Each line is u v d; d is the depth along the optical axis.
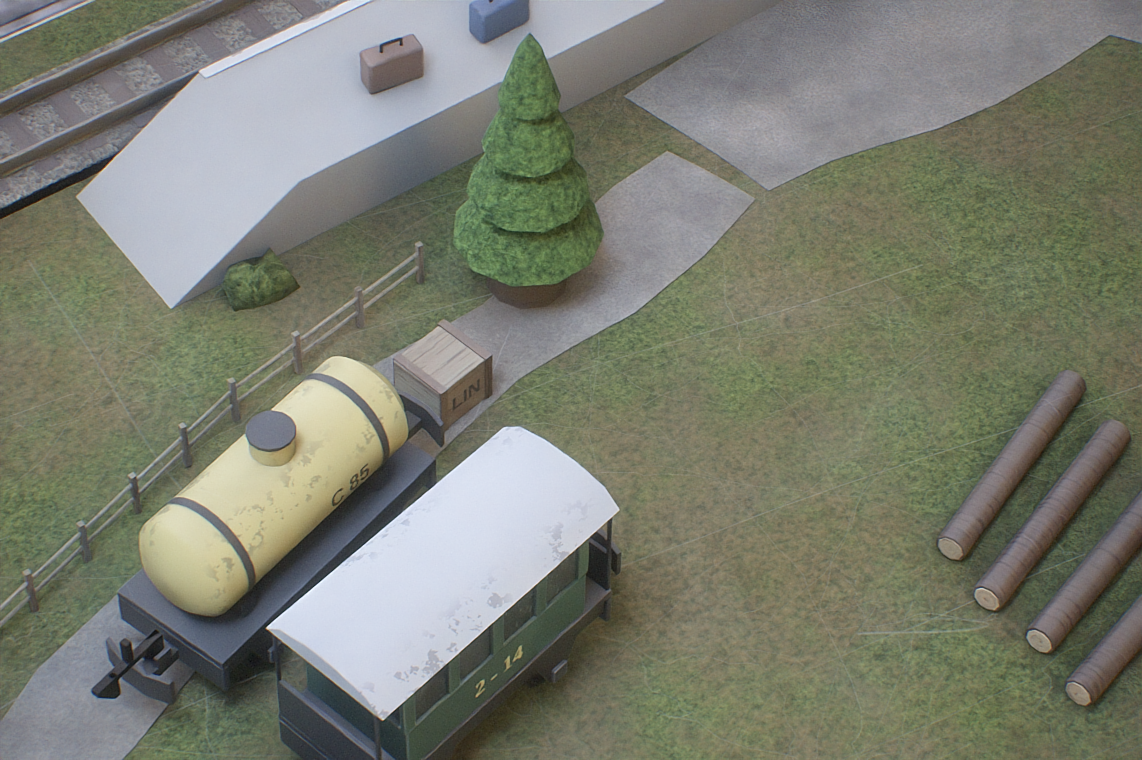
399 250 1.328
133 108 1.369
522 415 1.266
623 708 1.169
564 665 1.159
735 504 1.237
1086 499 1.242
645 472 1.247
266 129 1.320
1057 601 1.191
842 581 1.212
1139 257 1.334
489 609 1.080
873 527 1.231
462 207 1.295
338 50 1.354
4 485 1.236
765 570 1.215
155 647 1.135
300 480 1.136
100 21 1.423
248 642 1.139
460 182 1.357
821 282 1.320
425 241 1.332
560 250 1.272
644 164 1.366
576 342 1.294
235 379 1.277
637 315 1.305
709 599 1.205
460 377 1.245
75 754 1.149
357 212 1.340
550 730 1.162
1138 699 1.177
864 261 1.329
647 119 1.386
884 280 1.322
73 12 1.426
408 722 1.076
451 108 1.333
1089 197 1.358
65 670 1.175
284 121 1.324
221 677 1.138
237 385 1.248
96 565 1.210
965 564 1.219
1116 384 1.284
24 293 1.307
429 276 1.318
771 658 1.186
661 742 1.159
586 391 1.276
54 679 1.172
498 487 1.108
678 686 1.176
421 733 1.090
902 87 1.403
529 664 1.132
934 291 1.318
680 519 1.231
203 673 1.146
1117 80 1.409
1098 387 1.283
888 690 1.177
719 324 1.303
